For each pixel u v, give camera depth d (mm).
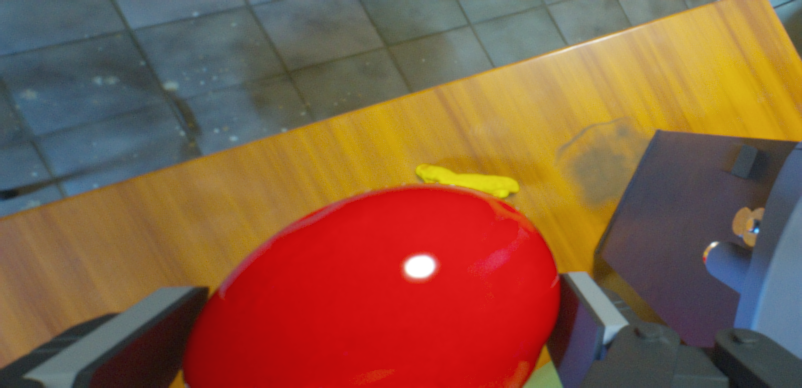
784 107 427
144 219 256
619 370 68
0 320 230
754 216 180
